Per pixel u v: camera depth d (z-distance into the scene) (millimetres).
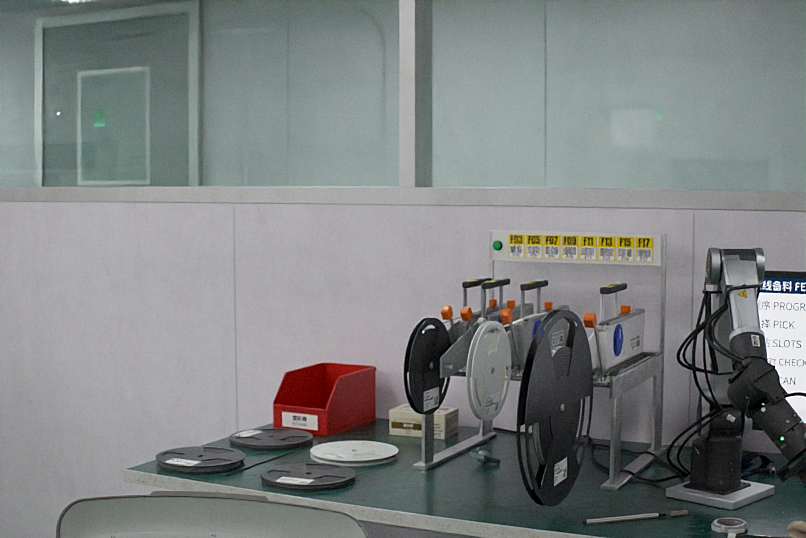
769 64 4170
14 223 3365
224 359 3051
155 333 3149
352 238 2860
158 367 3151
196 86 5265
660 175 4382
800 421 1809
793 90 4137
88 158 5583
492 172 4686
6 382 3421
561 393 1995
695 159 4318
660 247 2426
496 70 4651
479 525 1957
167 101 5355
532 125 4599
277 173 5133
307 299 2927
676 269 2510
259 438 2544
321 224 2896
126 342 3197
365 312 2856
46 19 5657
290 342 2957
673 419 2531
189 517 1560
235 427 3049
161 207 3114
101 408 3254
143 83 5408
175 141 5347
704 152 4301
